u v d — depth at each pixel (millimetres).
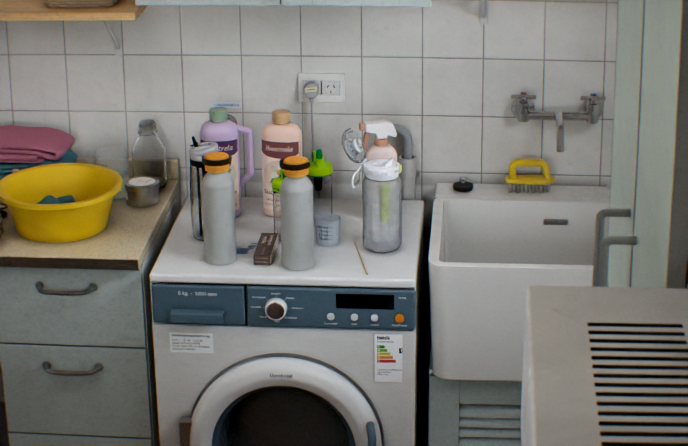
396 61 4143
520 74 4127
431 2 3811
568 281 3710
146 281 3883
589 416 1233
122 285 3842
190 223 4067
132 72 4214
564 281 3711
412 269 3783
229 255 3818
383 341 3790
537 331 1374
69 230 3861
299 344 3813
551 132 4174
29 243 3877
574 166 4202
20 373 3952
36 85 4249
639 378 1290
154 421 4009
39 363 3937
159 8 4146
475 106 4168
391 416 3860
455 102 4168
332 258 3850
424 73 4148
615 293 1444
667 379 1287
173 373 3869
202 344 3834
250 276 3760
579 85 4123
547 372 1303
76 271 3840
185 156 4285
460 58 4126
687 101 1436
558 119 3984
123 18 3954
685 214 1474
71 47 4203
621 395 1263
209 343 3832
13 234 3932
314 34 4136
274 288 3762
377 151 3992
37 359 3934
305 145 4245
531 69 4119
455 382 3880
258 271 3784
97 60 4210
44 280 3856
